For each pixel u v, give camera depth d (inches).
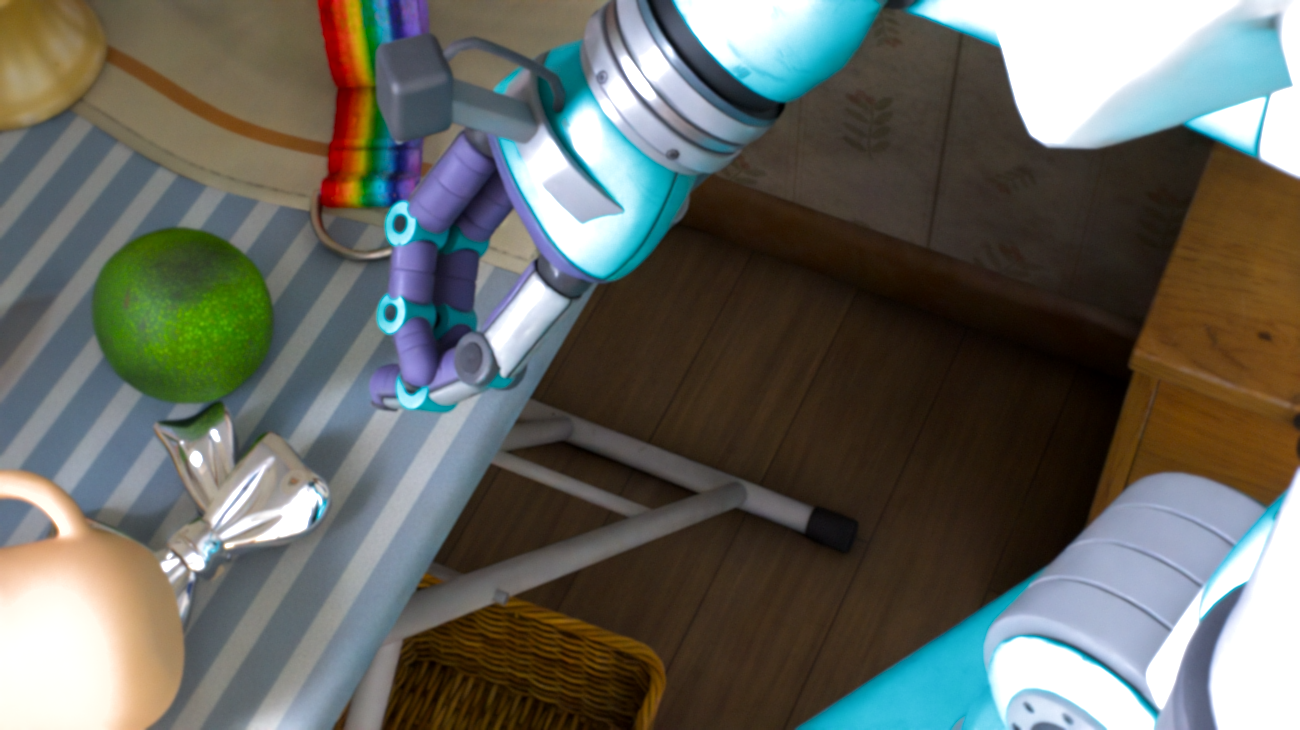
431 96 21.97
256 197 33.24
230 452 29.52
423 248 25.66
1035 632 26.70
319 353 31.45
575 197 23.50
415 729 64.63
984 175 68.40
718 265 75.66
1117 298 70.23
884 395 72.22
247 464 29.11
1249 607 11.30
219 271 28.58
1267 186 54.69
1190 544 26.51
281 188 33.35
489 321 25.00
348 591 29.02
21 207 33.19
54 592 25.52
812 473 70.34
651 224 23.84
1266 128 18.52
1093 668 25.77
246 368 29.22
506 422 30.98
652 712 59.63
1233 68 9.53
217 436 29.59
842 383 72.53
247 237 32.80
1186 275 52.95
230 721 27.86
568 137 23.51
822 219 73.46
